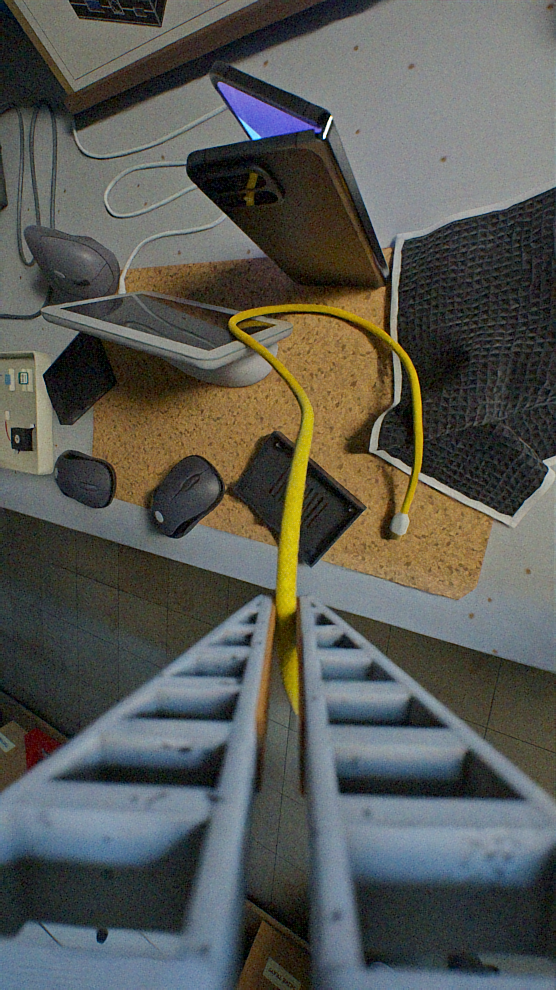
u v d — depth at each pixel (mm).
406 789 50
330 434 310
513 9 226
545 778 973
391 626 1116
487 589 273
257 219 207
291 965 1189
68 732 2005
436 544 282
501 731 1010
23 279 475
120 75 334
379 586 310
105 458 439
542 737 966
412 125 259
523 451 238
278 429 331
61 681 1973
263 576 361
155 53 317
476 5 234
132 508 433
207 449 369
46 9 310
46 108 421
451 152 250
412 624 301
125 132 373
